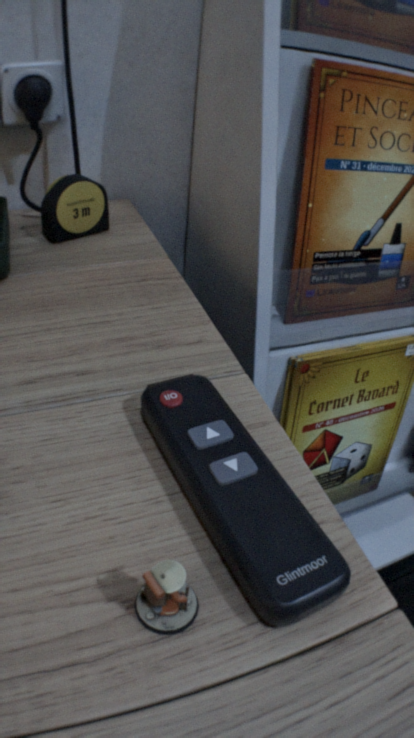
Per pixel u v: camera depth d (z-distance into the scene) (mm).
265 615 183
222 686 166
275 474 234
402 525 1039
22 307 366
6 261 391
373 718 155
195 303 392
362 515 1057
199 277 627
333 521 235
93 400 293
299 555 198
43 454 252
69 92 452
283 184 498
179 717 154
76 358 322
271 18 366
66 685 158
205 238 584
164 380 312
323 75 421
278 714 157
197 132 552
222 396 305
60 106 462
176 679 166
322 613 194
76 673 163
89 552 209
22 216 518
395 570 1015
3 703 147
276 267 563
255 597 186
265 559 195
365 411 651
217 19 445
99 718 151
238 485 226
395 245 567
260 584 186
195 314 379
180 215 639
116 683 162
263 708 159
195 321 371
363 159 488
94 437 267
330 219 512
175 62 510
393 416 685
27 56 444
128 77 502
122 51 480
